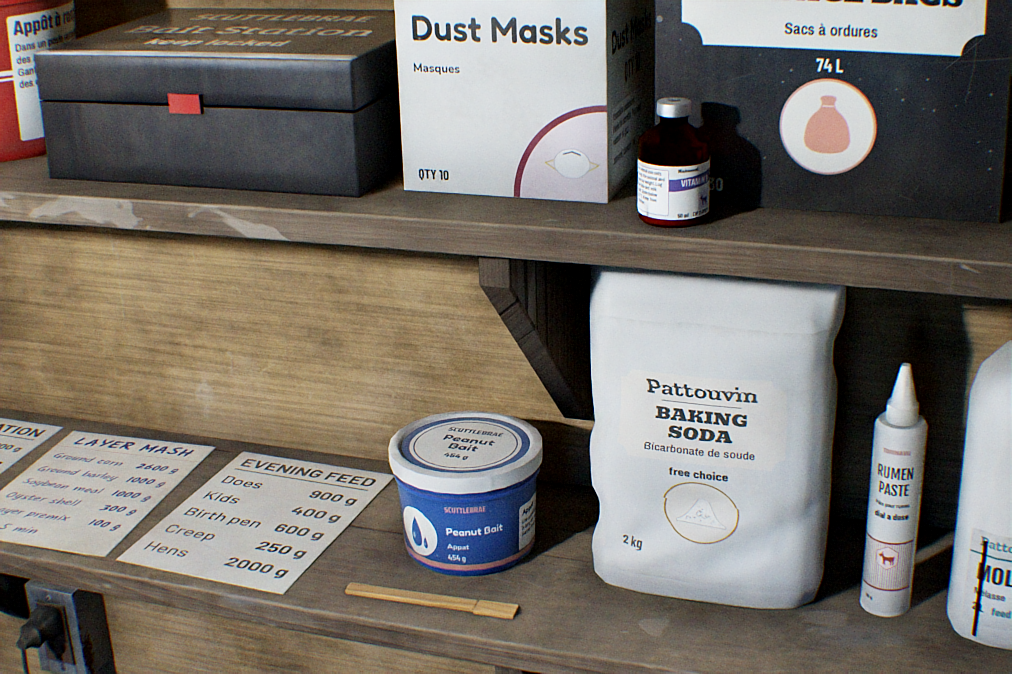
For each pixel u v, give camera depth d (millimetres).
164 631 1437
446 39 915
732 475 985
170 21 1087
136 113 981
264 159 960
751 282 961
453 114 933
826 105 867
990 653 961
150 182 997
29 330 1353
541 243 883
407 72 932
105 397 1351
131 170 999
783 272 839
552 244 881
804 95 869
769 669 959
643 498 1018
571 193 925
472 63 915
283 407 1287
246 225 947
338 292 1225
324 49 947
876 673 948
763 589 1012
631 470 1009
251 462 1269
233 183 975
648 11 976
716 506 1004
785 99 874
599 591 1059
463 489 1045
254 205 944
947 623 998
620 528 1036
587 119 904
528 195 936
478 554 1073
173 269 1272
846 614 1016
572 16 883
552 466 1219
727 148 896
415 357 1223
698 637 998
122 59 969
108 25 1204
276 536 1146
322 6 1135
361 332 1232
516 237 887
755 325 949
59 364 1355
